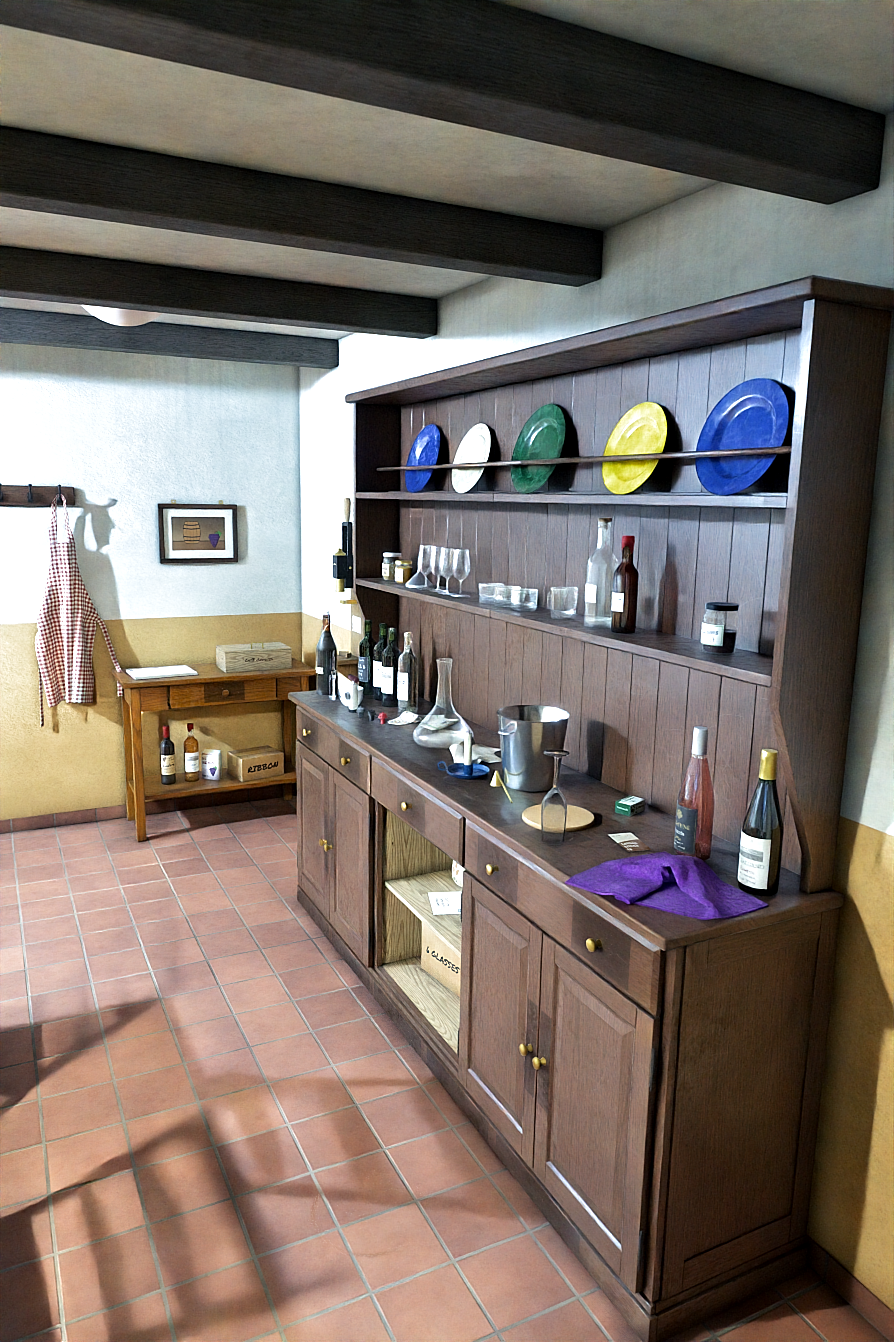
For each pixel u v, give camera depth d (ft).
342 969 10.966
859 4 4.399
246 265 9.642
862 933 6.198
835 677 5.956
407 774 8.838
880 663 5.932
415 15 4.258
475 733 10.285
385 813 10.070
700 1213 6.193
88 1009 10.023
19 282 9.131
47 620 14.639
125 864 13.939
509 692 9.994
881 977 6.086
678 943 5.586
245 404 15.624
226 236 7.063
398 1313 6.362
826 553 5.723
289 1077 8.916
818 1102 6.526
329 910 11.497
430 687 11.782
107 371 14.588
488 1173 7.696
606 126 4.821
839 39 4.734
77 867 13.796
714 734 7.192
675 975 5.692
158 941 11.568
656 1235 6.039
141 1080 8.831
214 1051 9.310
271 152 6.441
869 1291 6.335
